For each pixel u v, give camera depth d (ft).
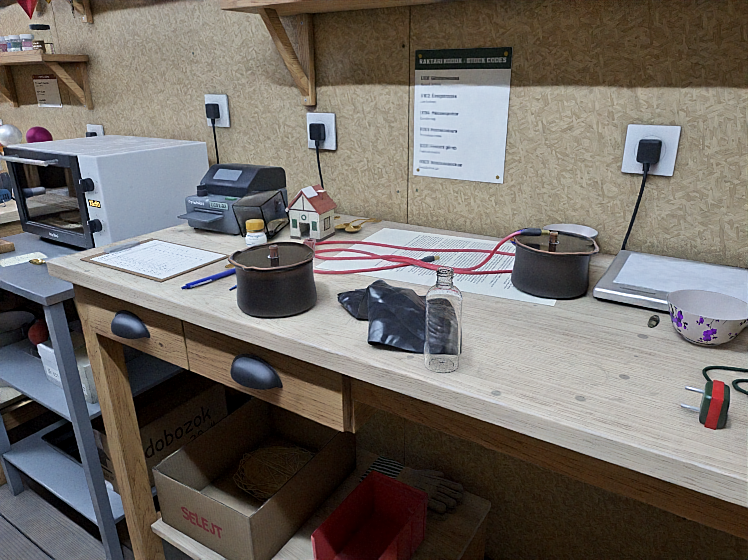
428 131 3.817
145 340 3.135
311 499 4.220
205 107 4.792
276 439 5.167
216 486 4.576
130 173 4.291
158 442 4.867
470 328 2.420
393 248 3.545
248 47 4.465
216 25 4.578
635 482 1.808
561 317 2.522
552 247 2.709
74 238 4.539
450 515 4.272
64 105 6.162
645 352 2.196
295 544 4.017
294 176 4.623
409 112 3.860
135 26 5.122
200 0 4.589
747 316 2.199
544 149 3.432
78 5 5.296
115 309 3.213
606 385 1.965
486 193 3.733
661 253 3.246
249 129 4.737
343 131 4.213
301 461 4.687
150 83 5.253
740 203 2.951
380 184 4.178
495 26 3.362
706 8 2.770
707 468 1.552
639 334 2.349
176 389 5.248
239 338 2.545
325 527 3.713
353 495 3.974
